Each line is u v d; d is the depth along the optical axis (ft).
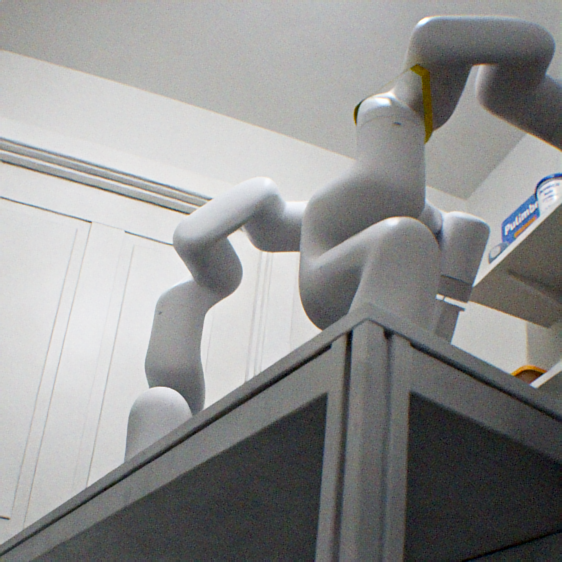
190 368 4.767
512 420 2.136
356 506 1.788
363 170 3.366
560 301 6.344
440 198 8.779
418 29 3.406
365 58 7.454
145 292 7.542
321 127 8.292
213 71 7.844
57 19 7.488
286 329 7.518
